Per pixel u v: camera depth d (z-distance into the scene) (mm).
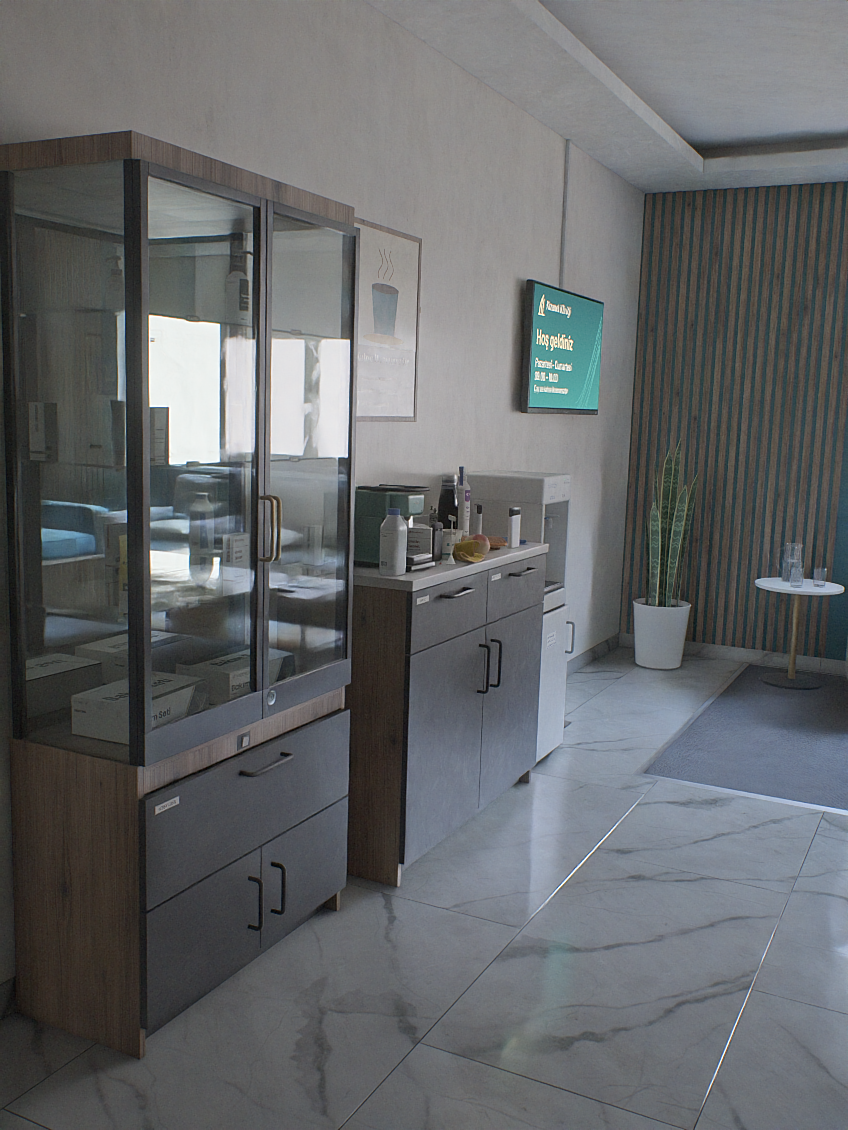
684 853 3426
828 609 5895
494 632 3533
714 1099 2196
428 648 3112
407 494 3111
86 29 2350
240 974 2617
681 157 5200
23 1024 2381
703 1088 2231
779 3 3627
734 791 3993
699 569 6190
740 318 5916
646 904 3061
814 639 5941
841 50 4068
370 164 3446
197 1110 2111
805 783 4107
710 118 5053
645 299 6138
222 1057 2284
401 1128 2078
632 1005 2536
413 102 3653
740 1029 2451
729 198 5867
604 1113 2141
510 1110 2141
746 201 5836
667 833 3585
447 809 3334
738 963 2746
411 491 3089
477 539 3440
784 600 5989
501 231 4394
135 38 2482
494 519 4111
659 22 3838
